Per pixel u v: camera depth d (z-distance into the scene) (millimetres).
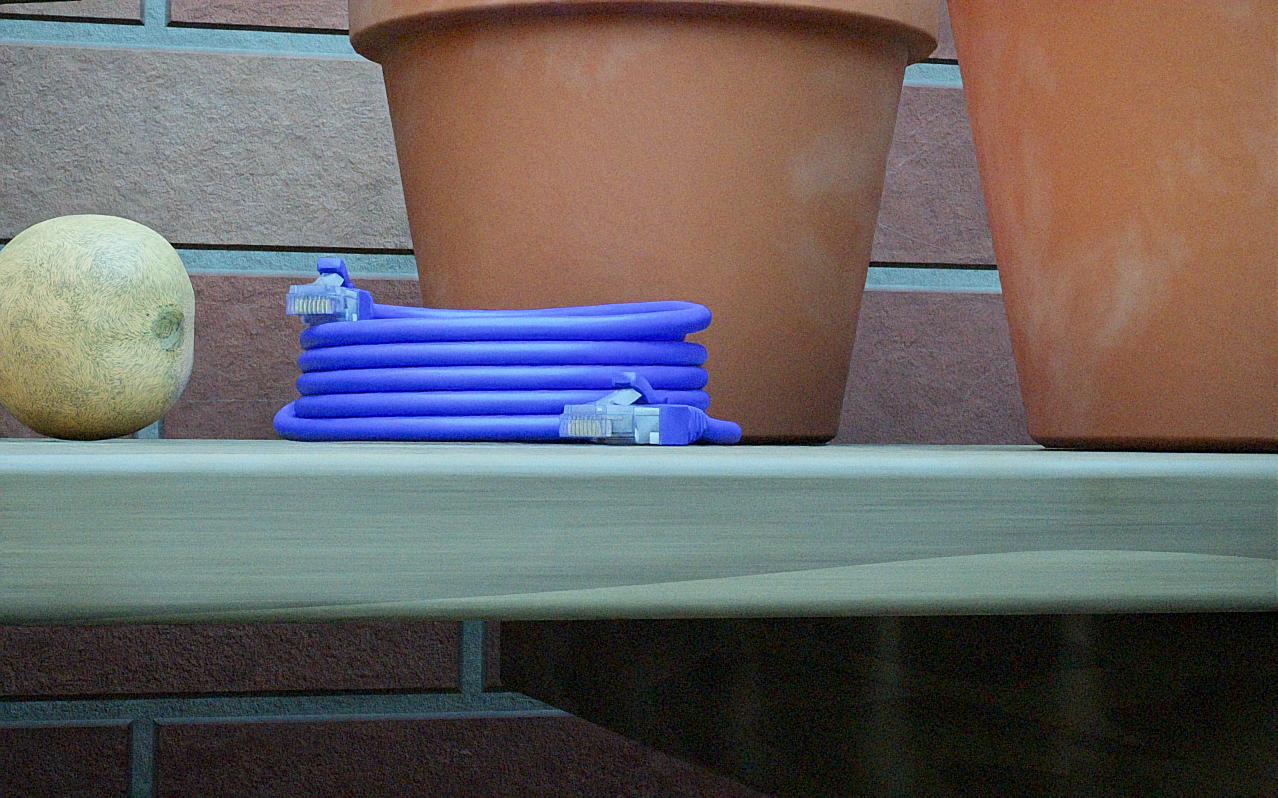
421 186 706
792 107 675
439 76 689
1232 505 355
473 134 683
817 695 560
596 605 331
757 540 337
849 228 699
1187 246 490
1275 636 376
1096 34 497
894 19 685
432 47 690
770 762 589
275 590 320
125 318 517
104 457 317
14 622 313
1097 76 498
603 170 668
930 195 931
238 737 856
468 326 548
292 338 868
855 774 537
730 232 672
